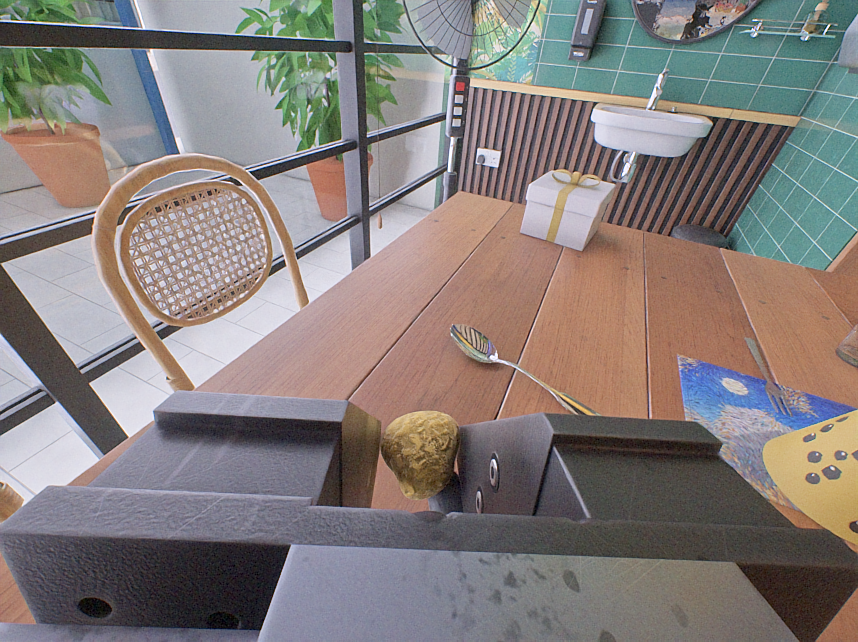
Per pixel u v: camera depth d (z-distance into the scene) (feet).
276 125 9.990
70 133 7.728
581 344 1.594
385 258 2.089
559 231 2.359
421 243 2.274
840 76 4.686
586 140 6.694
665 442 0.170
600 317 1.767
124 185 1.854
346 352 1.453
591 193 2.248
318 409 0.169
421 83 7.842
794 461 1.094
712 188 6.256
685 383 1.441
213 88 10.222
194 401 0.167
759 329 1.781
